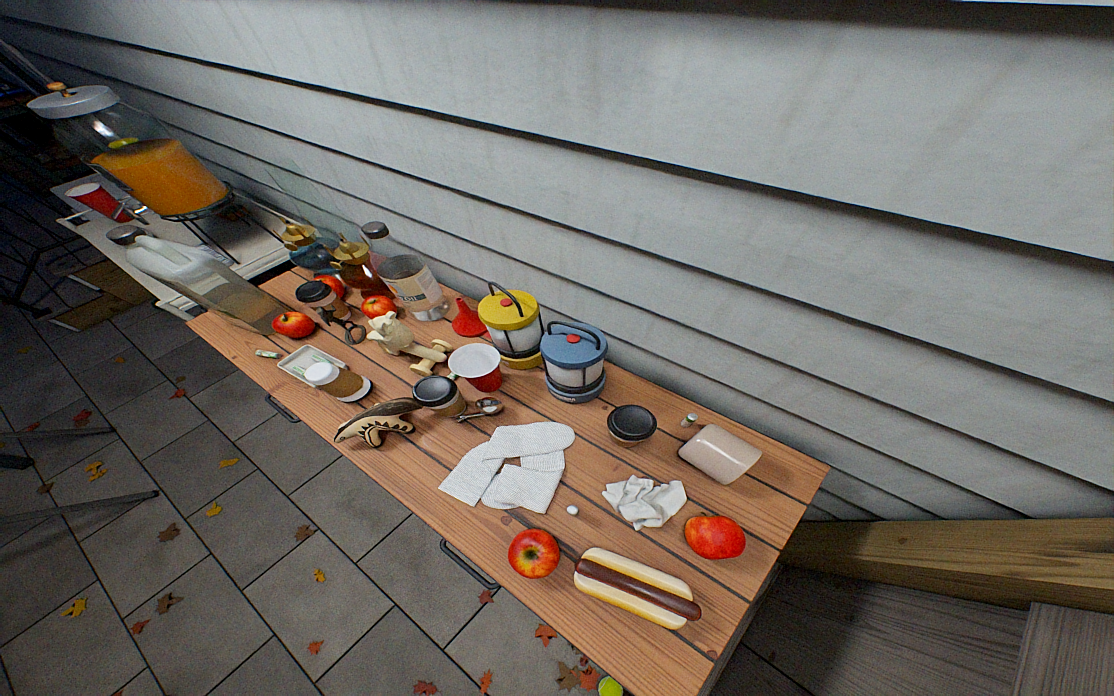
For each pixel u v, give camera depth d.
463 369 0.616
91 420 1.700
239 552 1.313
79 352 1.973
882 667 0.522
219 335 0.785
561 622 0.448
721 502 0.518
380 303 0.732
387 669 1.089
